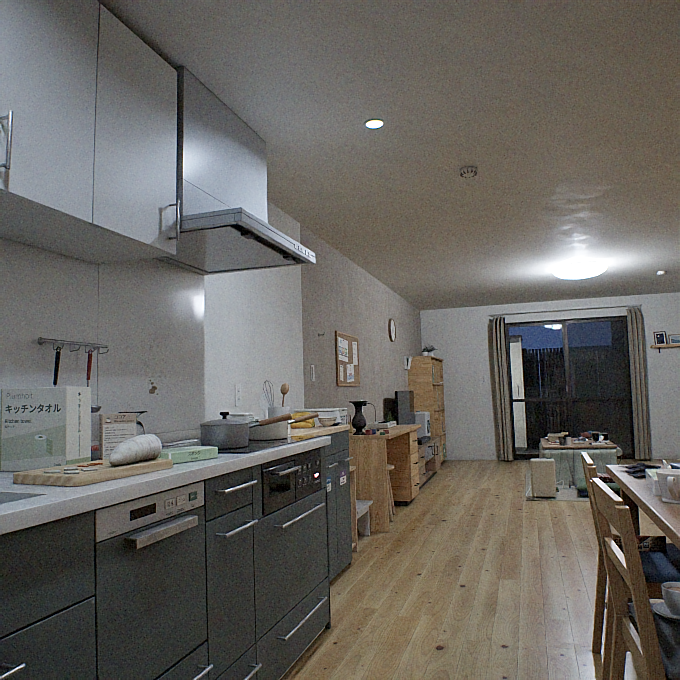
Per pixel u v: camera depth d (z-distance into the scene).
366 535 4.228
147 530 1.373
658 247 5.281
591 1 1.847
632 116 2.669
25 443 1.570
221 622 1.679
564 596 2.827
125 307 2.316
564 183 3.558
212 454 1.805
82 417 1.616
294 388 3.974
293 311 4.040
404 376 7.576
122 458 1.443
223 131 2.437
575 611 2.627
